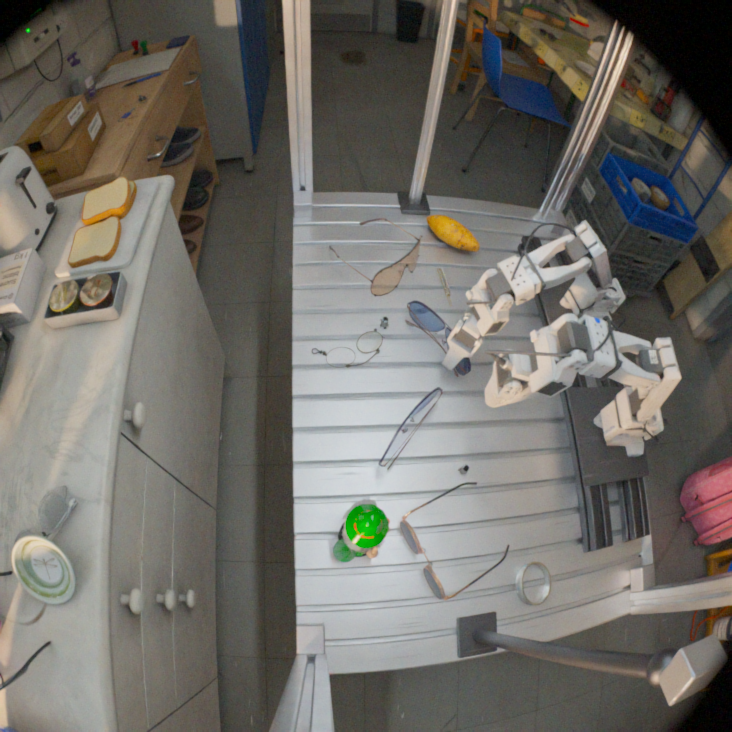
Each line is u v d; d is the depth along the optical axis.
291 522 1.338
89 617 0.440
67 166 0.763
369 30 2.727
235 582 1.267
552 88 2.531
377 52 2.544
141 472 0.671
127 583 0.571
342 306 0.734
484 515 0.607
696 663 0.129
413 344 0.708
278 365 1.531
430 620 0.553
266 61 1.925
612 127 1.308
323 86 2.276
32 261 0.586
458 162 1.977
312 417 0.662
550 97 1.635
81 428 0.530
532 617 0.557
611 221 1.293
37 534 0.441
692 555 1.231
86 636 0.431
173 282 0.836
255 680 1.151
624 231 1.224
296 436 0.651
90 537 0.478
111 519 0.507
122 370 0.567
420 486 0.624
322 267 0.764
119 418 0.549
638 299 1.689
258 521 1.338
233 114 1.588
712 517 1.150
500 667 1.150
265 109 2.159
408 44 2.655
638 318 1.646
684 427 1.444
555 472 0.628
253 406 1.476
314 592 0.570
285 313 1.609
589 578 0.562
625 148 1.147
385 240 0.790
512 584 0.568
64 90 0.893
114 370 0.562
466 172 1.947
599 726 1.011
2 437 0.523
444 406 0.669
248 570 1.281
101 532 0.484
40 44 0.569
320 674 0.383
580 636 1.166
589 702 1.060
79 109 0.738
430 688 1.136
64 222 0.680
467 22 1.738
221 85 1.434
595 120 0.561
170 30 1.128
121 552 0.566
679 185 1.487
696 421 1.454
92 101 0.963
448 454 0.641
